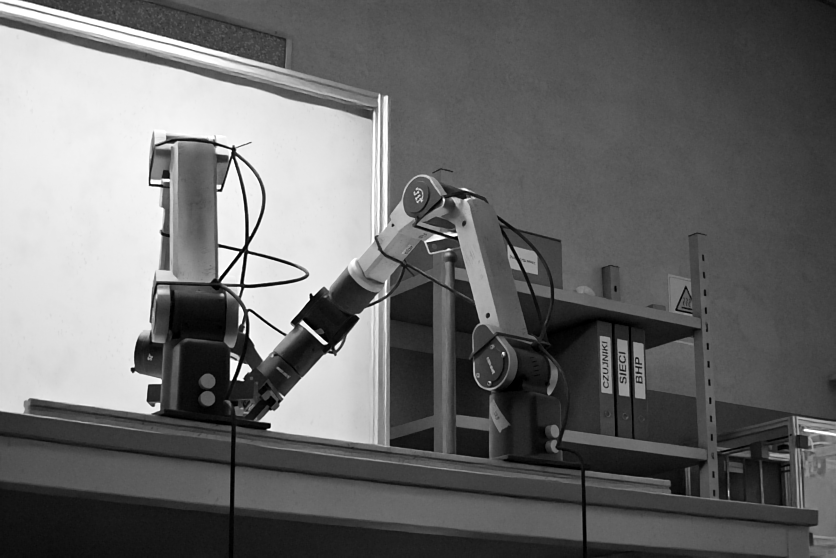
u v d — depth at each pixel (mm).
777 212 5248
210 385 1717
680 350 4833
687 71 5154
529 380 2015
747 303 5057
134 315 2921
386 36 4460
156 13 4026
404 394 4208
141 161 3005
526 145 4666
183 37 4057
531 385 2020
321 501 1768
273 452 1736
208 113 3117
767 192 5242
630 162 4899
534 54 4773
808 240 5308
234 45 4142
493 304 2060
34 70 2913
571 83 4833
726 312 4991
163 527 2184
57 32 2962
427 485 1845
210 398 1714
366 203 3289
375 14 4456
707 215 5045
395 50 4466
